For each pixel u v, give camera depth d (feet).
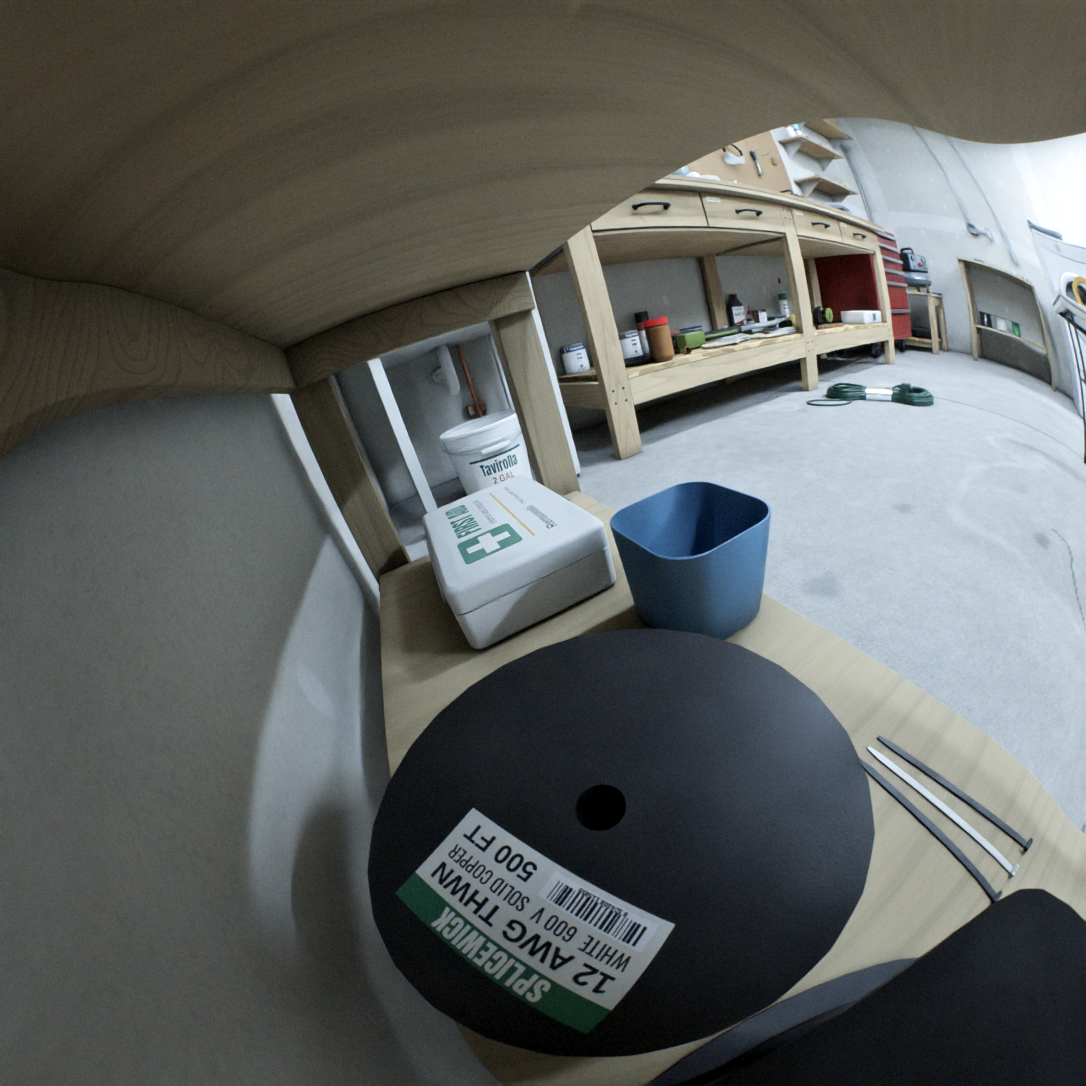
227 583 0.777
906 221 5.725
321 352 1.455
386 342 1.558
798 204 3.687
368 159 0.388
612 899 0.264
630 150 0.586
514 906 0.274
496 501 1.705
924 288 6.686
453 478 5.448
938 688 1.054
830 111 0.255
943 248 5.135
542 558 1.217
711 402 5.602
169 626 0.505
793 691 0.396
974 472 2.105
